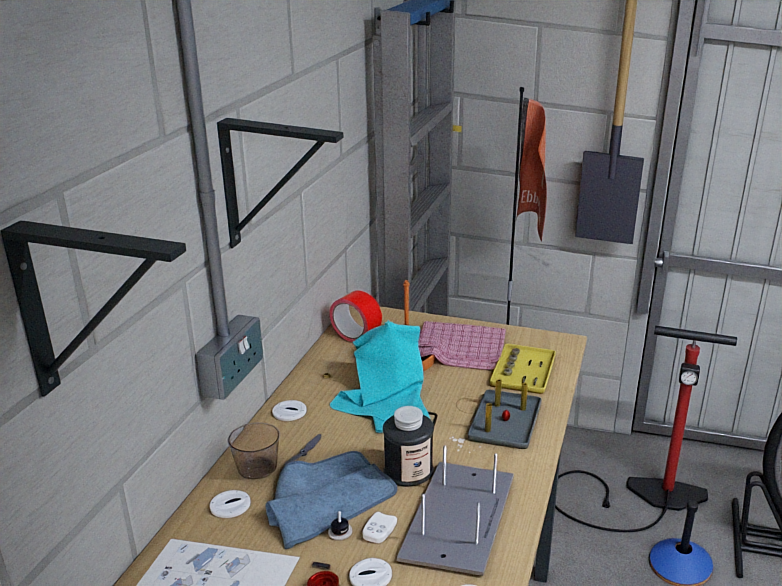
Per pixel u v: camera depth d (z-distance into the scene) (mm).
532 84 2473
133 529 1280
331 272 1948
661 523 2595
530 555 1367
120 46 1091
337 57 1809
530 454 1603
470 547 1355
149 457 1298
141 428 1263
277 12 1506
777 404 2888
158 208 1225
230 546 1331
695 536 2556
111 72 1080
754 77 2412
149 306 1242
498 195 2649
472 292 2820
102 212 1101
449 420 1678
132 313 1198
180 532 1349
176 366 1336
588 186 2522
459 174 2635
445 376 1820
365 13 1933
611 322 2797
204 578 1268
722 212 2610
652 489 2714
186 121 1266
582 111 2489
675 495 2697
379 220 2160
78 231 944
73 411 1101
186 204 1298
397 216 2120
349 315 1954
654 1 2319
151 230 1216
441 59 2332
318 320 1909
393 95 1978
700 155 2538
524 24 2399
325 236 1880
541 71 2451
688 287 2736
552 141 2543
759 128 2470
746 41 2346
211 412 1471
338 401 1702
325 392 1729
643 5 2328
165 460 1343
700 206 2611
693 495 2704
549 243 2698
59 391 1069
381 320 1918
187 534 1346
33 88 951
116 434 1202
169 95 1213
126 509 1256
